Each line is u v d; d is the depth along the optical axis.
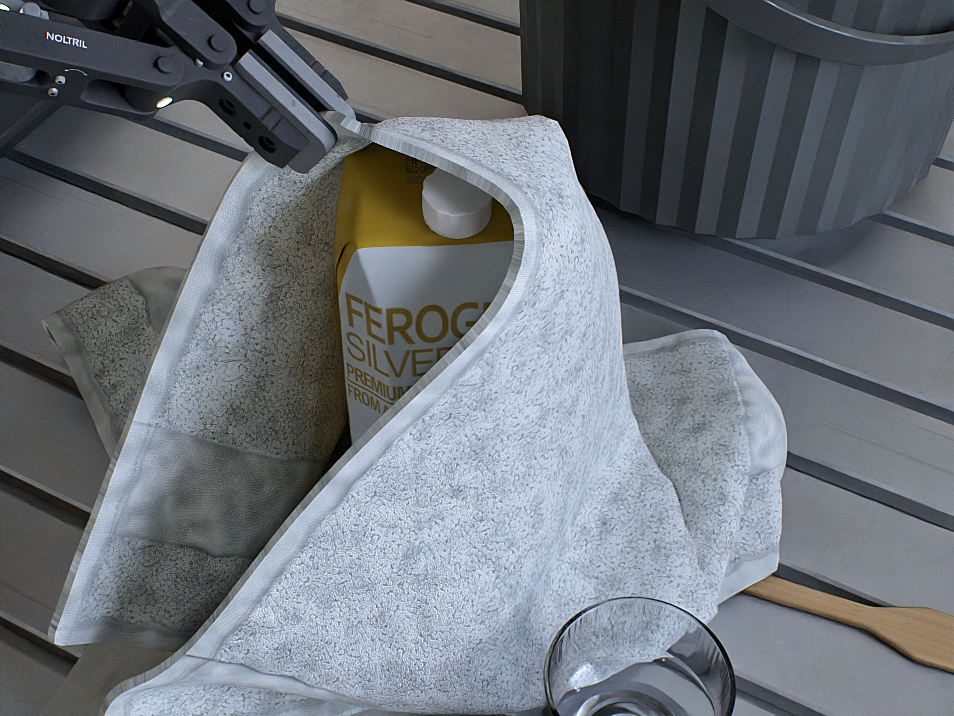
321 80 0.419
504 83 0.767
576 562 0.531
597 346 0.464
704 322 0.650
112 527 0.463
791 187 0.630
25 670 0.526
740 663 0.528
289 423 0.488
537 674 0.502
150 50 0.391
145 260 0.674
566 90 0.648
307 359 0.480
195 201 0.702
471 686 0.482
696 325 0.654
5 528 0.569
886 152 0.634
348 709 0.510
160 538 0.478
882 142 0.624
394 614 0.460
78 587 0.462
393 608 0.458
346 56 0.784
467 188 0.407
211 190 0.708
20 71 0.380
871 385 0.626
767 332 0.642
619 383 0.543
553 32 0.636
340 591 0.448
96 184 0.717
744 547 0.551
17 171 0.718
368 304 0.418
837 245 0.681
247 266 0.447
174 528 0.479
